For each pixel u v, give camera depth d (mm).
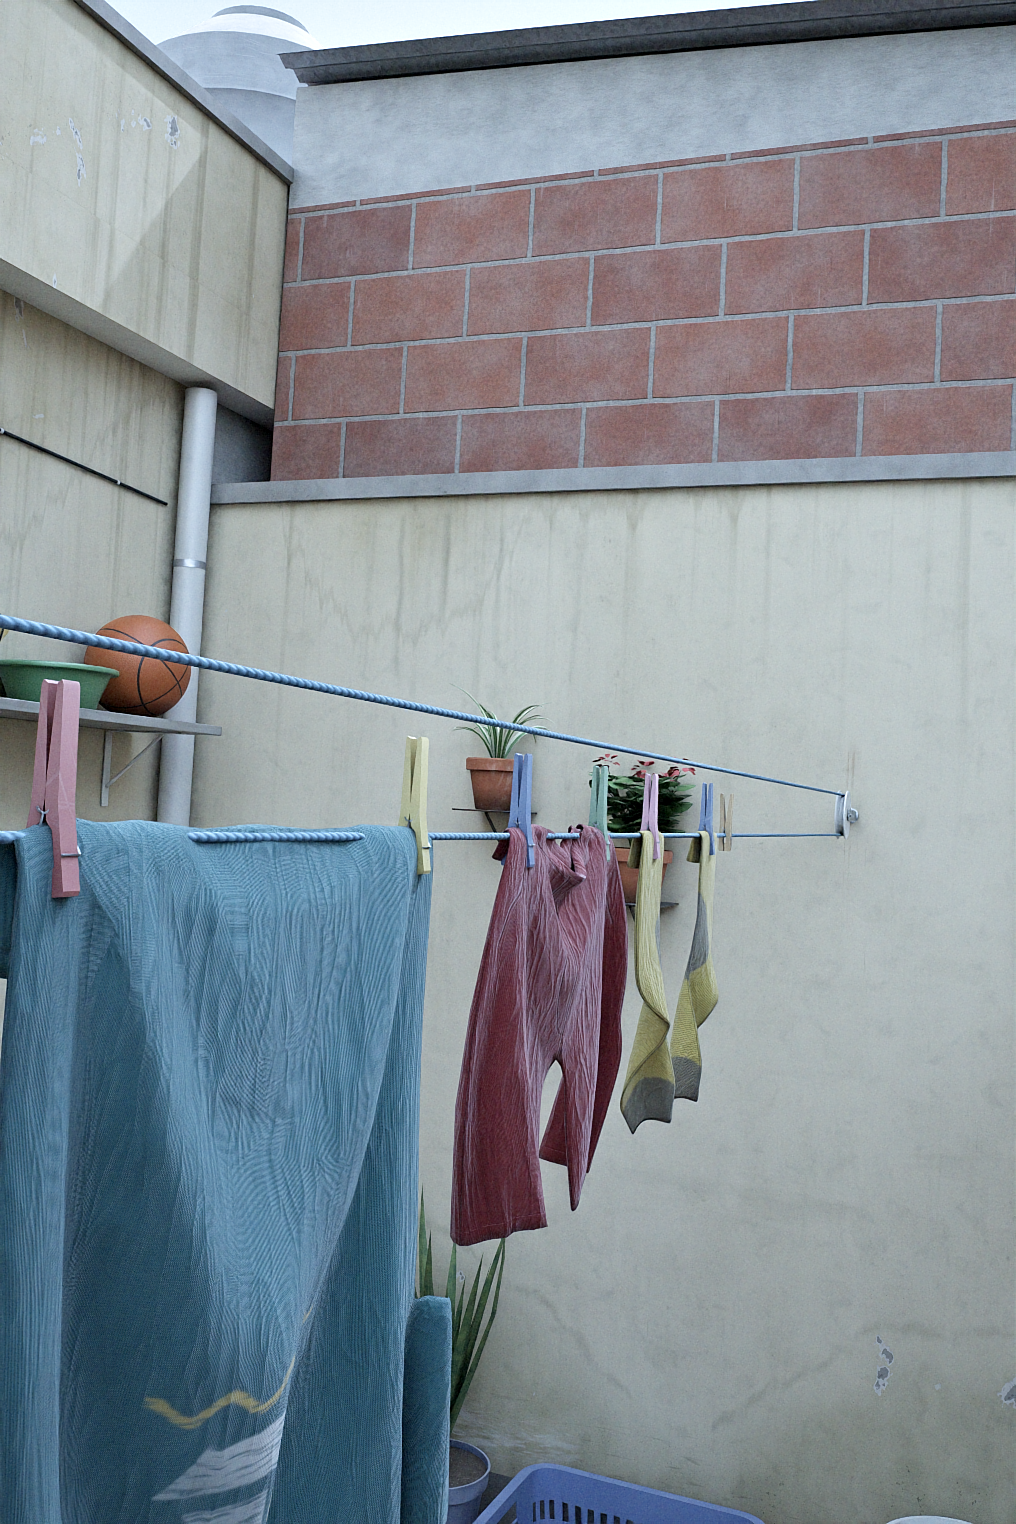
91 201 2906
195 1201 595
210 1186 610
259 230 3530
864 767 2836
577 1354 2985
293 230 3630
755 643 2936
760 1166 2865
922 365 3007
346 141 3587
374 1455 784
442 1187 3125
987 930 2728
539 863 1028
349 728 3285
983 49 2998
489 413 3386
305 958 697
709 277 3199
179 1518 619
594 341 3295
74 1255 567
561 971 1066
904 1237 2750
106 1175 568
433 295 3464
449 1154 3124
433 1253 3124
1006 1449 2654
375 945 766
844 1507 2759
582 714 3070
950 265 2997
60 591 3042
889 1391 2742
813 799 2871
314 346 3584
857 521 2872
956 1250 2712
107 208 2957
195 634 3386
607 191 3306
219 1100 634
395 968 777
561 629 3101
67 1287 567
